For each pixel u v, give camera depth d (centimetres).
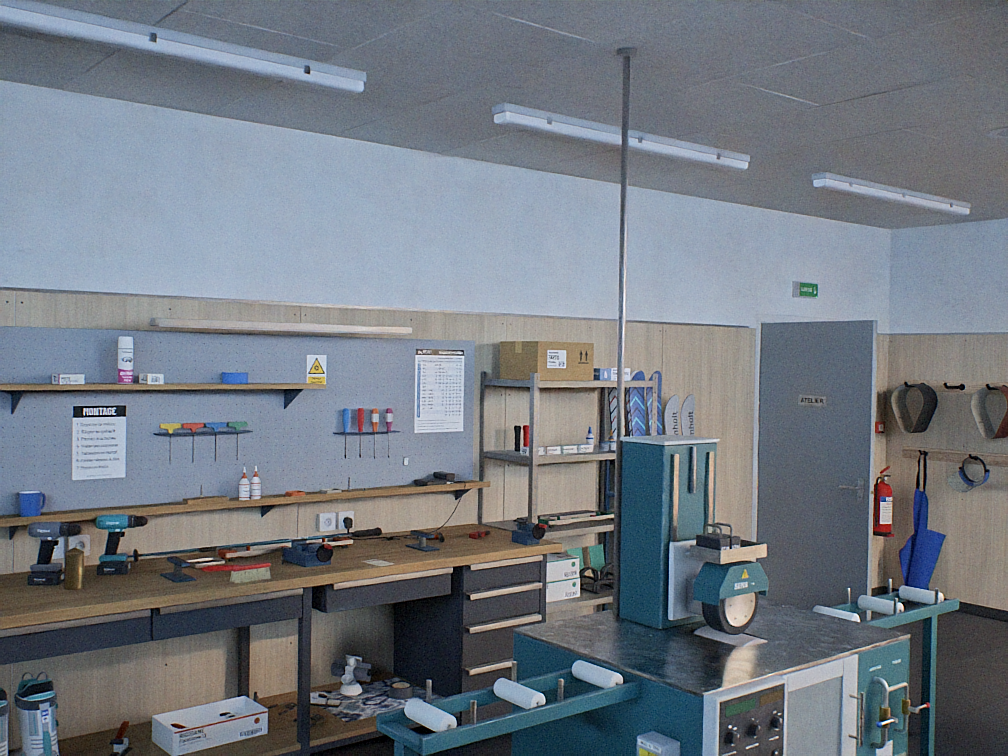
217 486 448.5
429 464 518.2
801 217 708.9
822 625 334.8
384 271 500.5
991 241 718.6
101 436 417.0
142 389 406.6
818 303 723.7
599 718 293.8
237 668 457.9
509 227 548.4
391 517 506.5
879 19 306.7
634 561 334.3
